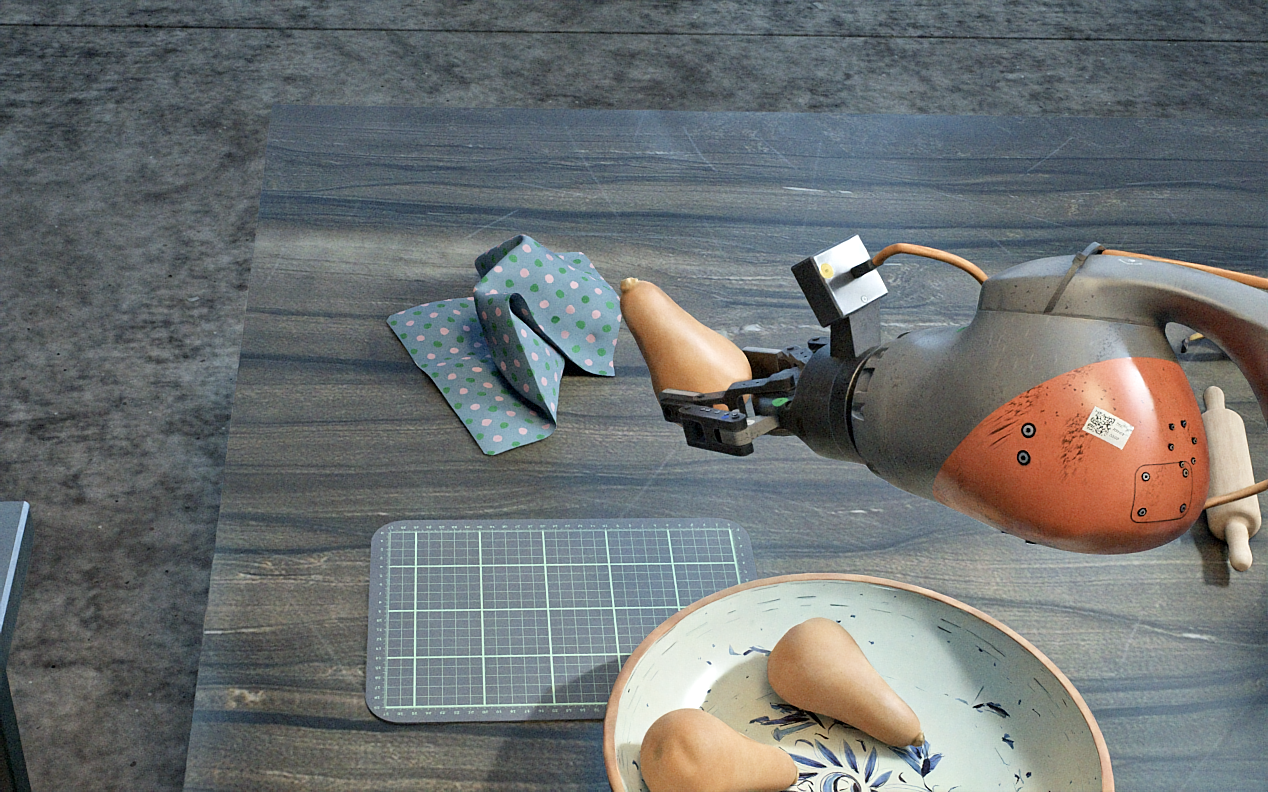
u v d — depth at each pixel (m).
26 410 2.841
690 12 4.008
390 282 1.800
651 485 1.595
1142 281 1.016
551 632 1.449
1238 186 2.047
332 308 1.761
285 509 1.541
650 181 1.974
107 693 2.415
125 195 3.315
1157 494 0.998
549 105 3.661
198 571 2.598
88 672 2.441
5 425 2.811
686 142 2.041
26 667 2.440
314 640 1.429
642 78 3.769
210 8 3.877
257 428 1.619
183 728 2.378
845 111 3.720
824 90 3.781
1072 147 2.088
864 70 3.858
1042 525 1.019
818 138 2.066
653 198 1.948
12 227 3.215
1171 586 1.541
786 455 1.638
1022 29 4.050
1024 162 2.056
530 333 1.639
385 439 1.619
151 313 3.051
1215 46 4.049
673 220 1.918
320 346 1.715
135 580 2.576
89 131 3.473
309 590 1.470
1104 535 1.005
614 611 1.472
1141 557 1.566
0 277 3.100
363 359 1.704
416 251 1.844
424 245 1.853
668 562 1.519
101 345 2.977
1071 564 1.553
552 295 1.693
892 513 1.588
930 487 1.091
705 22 3.977
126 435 2.812
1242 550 1.536
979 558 1.551
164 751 2.347
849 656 1.344
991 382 1.026
